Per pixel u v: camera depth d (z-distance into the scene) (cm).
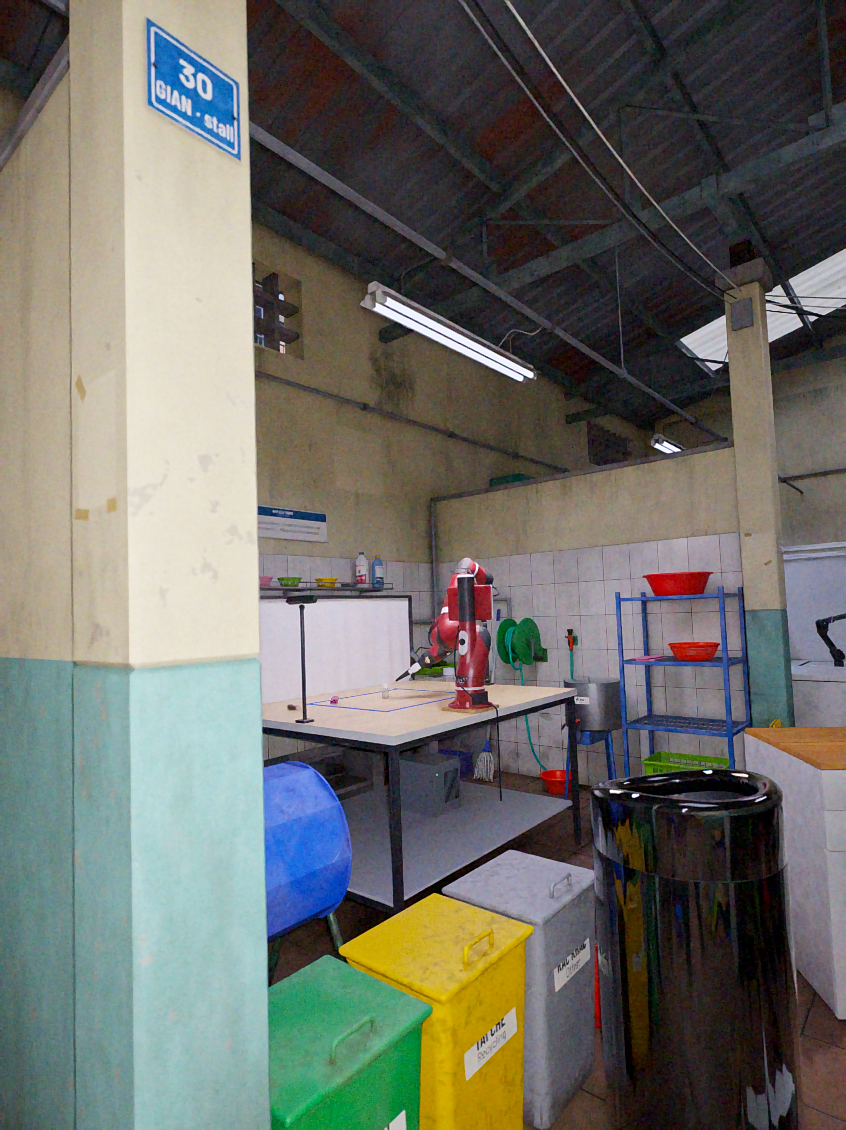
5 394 130.9
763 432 384.3
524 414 699.0
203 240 92.0
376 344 521.1
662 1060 139.5
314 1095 100.5
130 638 80.9
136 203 84.6
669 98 416.4
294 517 442.5
